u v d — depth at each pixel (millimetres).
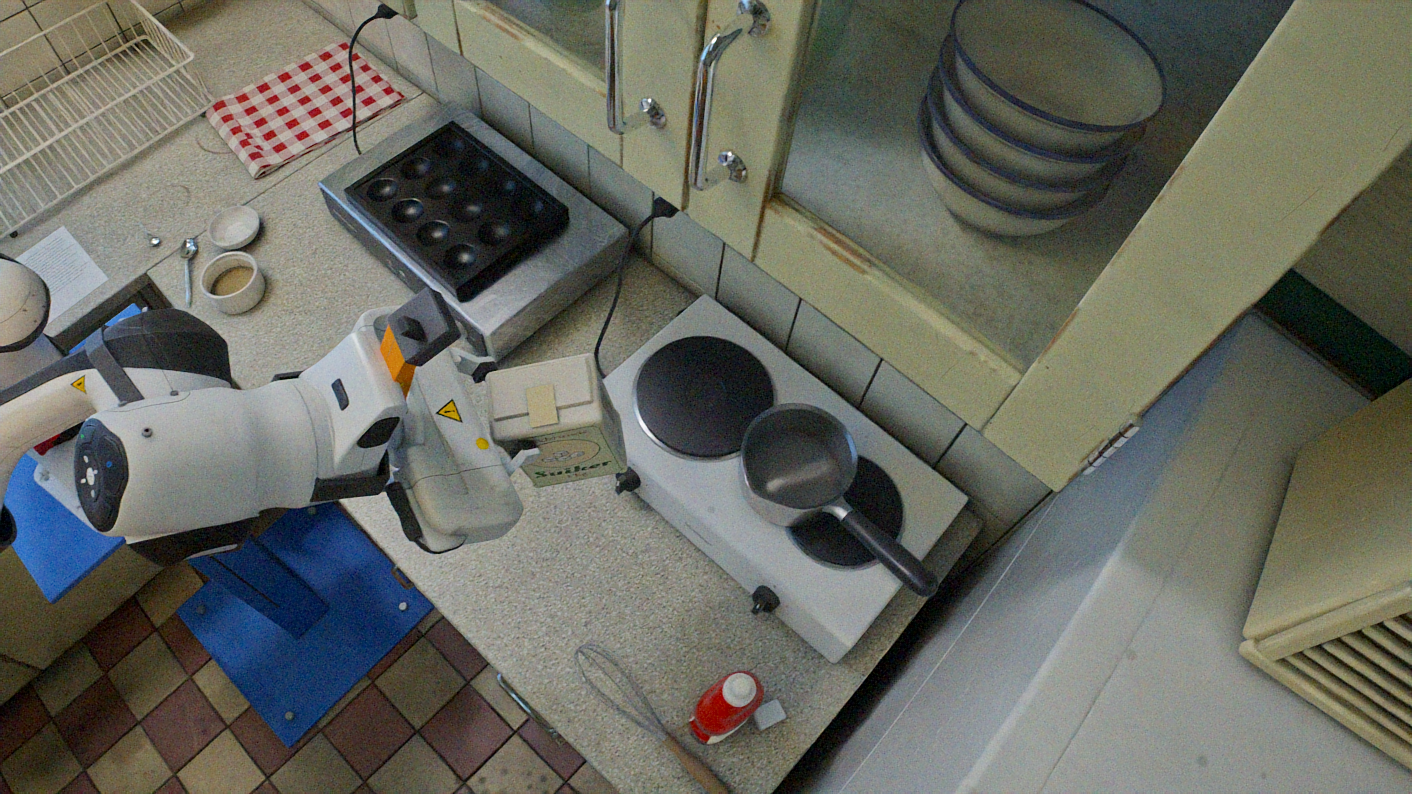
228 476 467
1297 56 245
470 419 628
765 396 1086
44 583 952
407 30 1348
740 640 1008
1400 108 231
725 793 900
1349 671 421
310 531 1925
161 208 1280
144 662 1740
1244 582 503
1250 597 498
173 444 445
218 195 1301
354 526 1942
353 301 1213
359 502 1056
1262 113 266
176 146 1353
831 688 985
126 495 428
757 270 1110
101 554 980
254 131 1372
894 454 1069
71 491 958
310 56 1484
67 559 971
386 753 1703
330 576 1875
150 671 1732
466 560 1030
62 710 1669
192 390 488
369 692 1765
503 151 1273
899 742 694
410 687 1780
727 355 1113
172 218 1270
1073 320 395
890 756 680
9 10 1285
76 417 552
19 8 1296
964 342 467
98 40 1448
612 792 1707
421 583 1010
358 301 1213
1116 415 414
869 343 527
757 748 944
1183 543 515
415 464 575
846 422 1087
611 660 983
